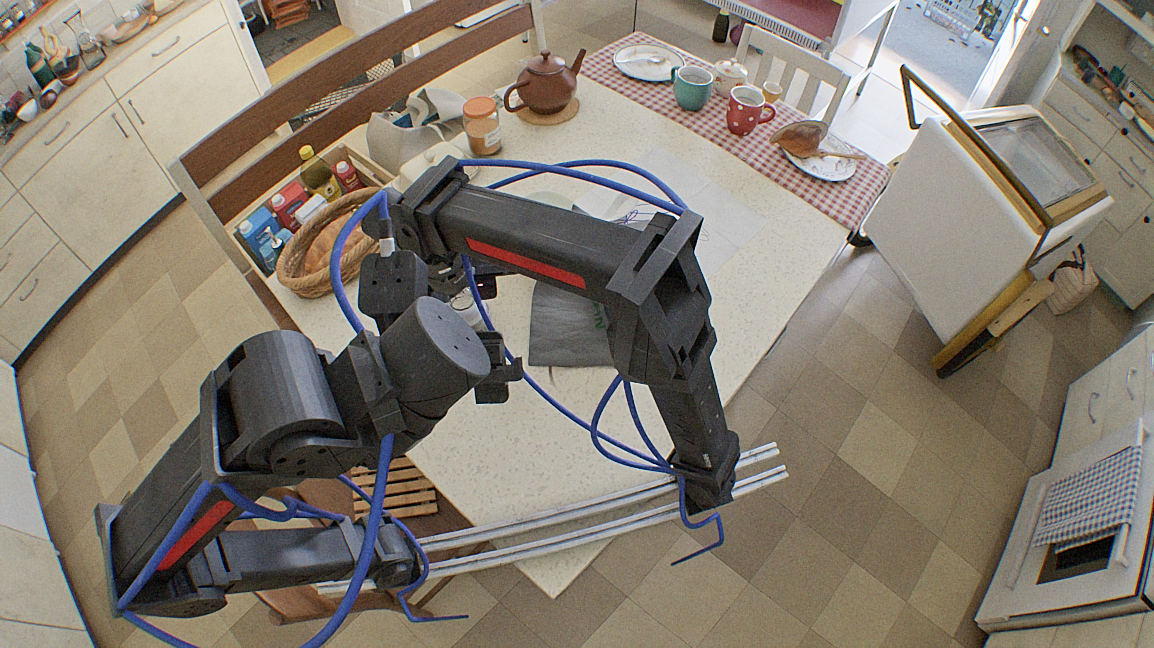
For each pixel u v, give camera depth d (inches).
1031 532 45.46
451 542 26.79
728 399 32.05
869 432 61.41
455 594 52.05
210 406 9.46
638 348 16.18
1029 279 40.10
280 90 44.53
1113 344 67.91
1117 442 37.50
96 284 72.94
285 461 9.46
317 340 33.82
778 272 36.94
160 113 65.80
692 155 42.95
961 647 45.87
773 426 62.15
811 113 94.15
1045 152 51.69
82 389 61.98
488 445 30.49
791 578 52.68
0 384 51.99
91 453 56.68
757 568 53.49
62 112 49.40
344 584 25.33
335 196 49.67
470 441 30.59
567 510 27.86
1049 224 30.29
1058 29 62.12
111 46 54.82
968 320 51.19
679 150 43.23
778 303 35.59
